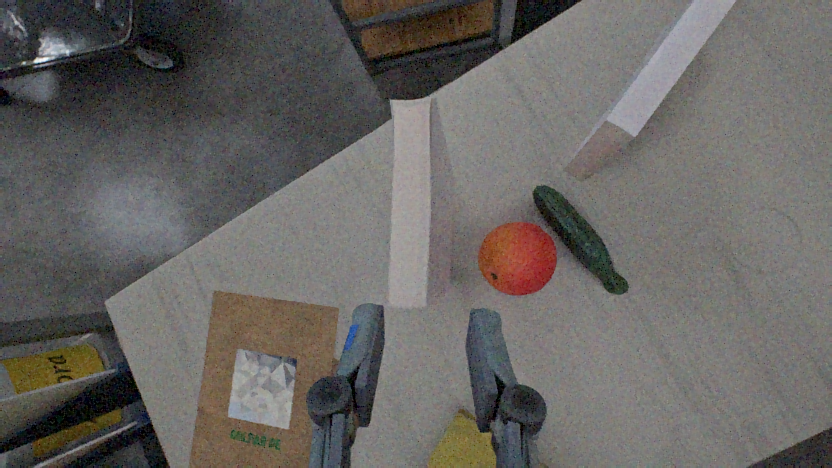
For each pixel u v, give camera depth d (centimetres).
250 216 43.6
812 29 34.9
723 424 33.5
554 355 36.5
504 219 38.5
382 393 39.2
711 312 34.5
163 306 44.6
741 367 33.7
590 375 35.8
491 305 38.0
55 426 54.7
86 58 124.3
